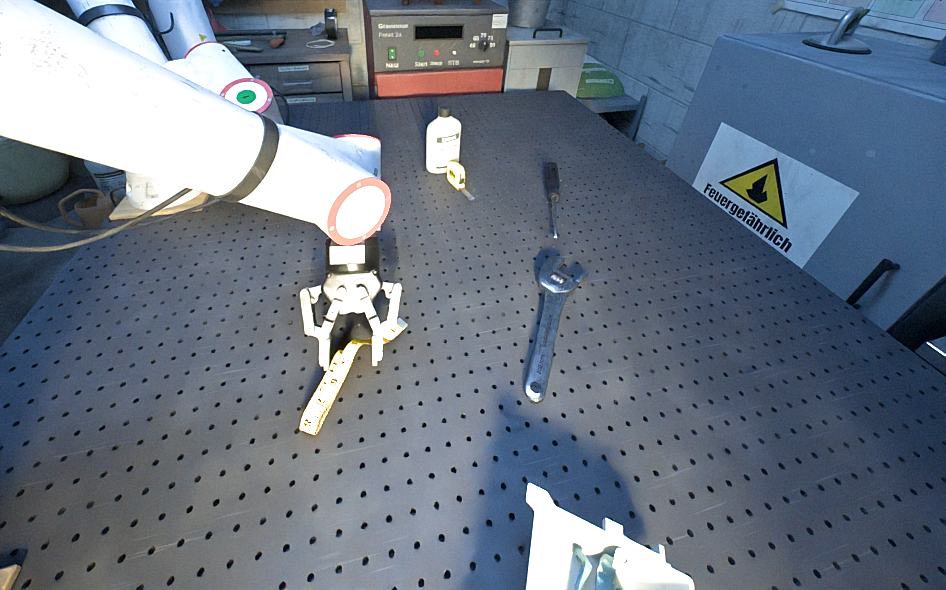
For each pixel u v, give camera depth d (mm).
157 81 241
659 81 1699
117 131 225
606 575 343
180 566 351
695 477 423
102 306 582
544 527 333
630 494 408
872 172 670
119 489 397
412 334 560
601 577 343
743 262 709
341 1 2068
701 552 371
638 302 623
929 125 598
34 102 195
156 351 525
